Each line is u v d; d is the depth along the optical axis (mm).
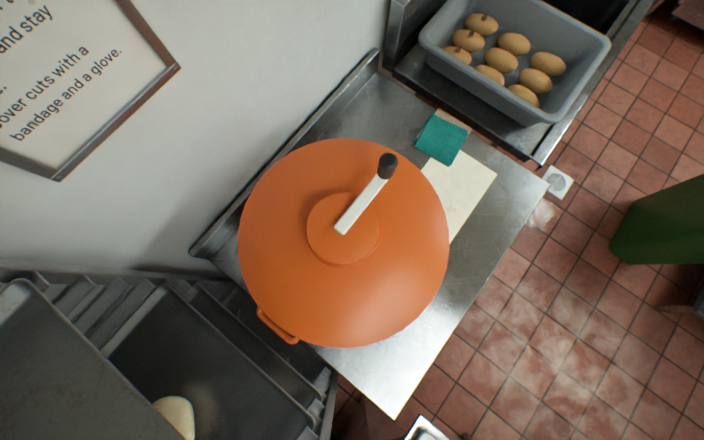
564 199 1932
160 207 669
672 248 1491
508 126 1064
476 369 1694
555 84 1101
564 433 1616
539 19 1063
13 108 349
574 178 1966
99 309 544
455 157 1015
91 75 392
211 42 516
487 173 1009
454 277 927
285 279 564
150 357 664
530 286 1802
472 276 928
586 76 965
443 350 1719
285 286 562
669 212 1564
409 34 1035
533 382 1677
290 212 592
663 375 1682
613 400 1654
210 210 844
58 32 340
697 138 2029
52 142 404
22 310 398
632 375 1683
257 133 798
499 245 950
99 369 380
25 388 375
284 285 562
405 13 901
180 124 571
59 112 389
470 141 1038
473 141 1038
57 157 421
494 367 1696
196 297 841
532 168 1984
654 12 2284
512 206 981
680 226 1437
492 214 975
